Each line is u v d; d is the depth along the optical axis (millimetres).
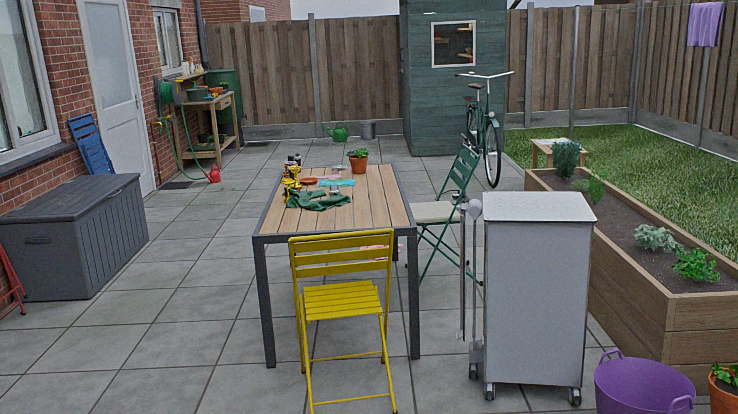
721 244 4324
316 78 9034
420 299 3729
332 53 8942
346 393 2813
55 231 3796
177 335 3432
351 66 9002
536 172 4730
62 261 3858
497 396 2735
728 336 2576
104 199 4183
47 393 2928
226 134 8469
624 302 2968
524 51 8994
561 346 2581
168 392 2890
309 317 2586
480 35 7206
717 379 2482
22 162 4140
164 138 7104
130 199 4655
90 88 5257
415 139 7585
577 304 2510
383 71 9030
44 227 3787
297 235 2834
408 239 2861
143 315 3697
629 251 3149
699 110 7365
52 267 3870
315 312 2629
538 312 2551
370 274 4142
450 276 4045
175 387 2928
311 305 2697
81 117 5065
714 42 4072
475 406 2672
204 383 2950
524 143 8168
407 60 7480
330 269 2495
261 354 3188
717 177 6010
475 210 2614
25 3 4418
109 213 4270
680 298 2518
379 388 2838
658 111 8438
